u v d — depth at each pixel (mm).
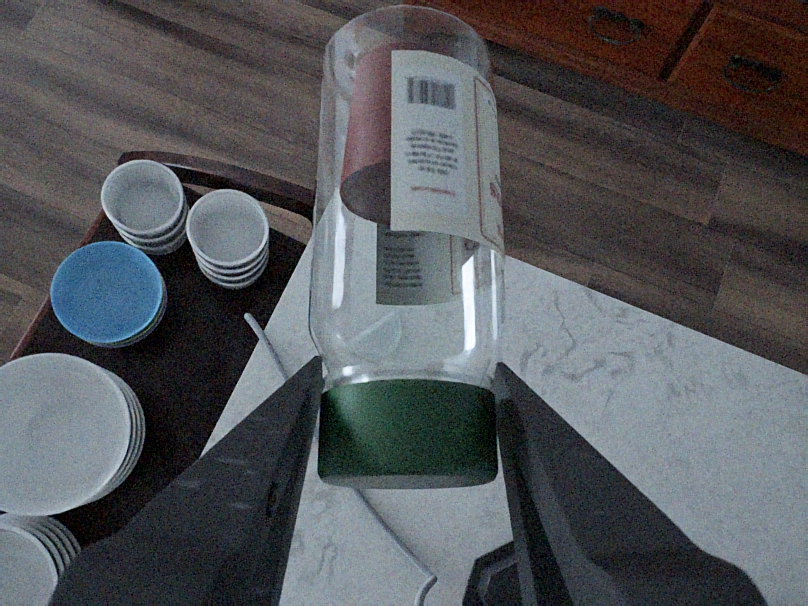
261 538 110
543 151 1638
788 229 1590
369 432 127
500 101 1675
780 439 536
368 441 127
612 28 1436
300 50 1708
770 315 1530
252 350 883
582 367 550
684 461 530
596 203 1601
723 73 1425
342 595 499
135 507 817
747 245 1577
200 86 1674
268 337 553
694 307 1532
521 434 131
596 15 1400
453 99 149
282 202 753
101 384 719
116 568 87
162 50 1701
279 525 129
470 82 154
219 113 1653
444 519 515
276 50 1707
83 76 1676
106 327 807
